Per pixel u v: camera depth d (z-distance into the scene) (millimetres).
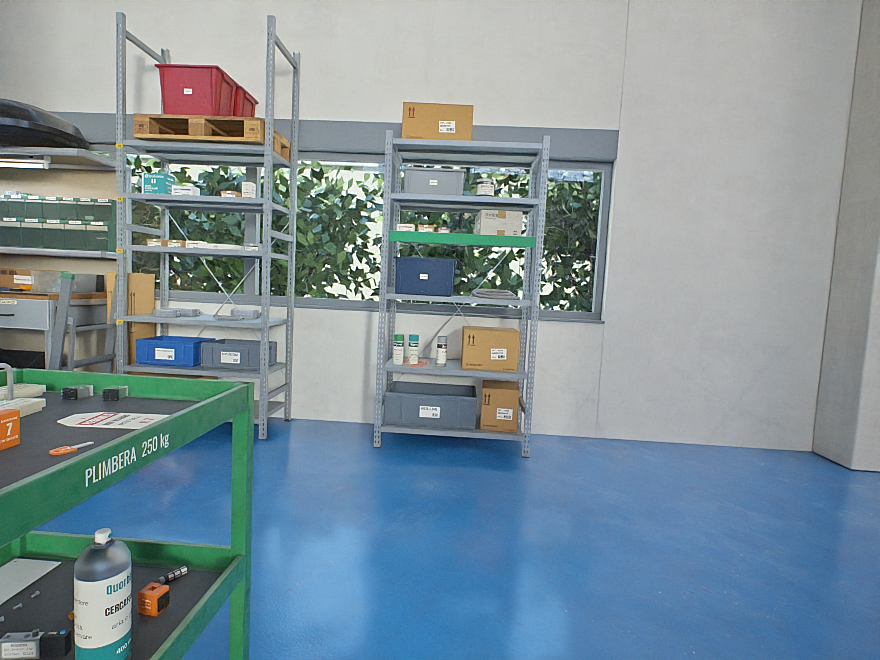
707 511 2493
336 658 1398
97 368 3717
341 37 3551
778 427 3600
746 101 3435
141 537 1985
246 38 3589
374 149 3589
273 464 2835
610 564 1957
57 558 965
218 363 3329
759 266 3518
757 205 3486
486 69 3514
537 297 3108
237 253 3162
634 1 3424
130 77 3658
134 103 3671
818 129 3424
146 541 971
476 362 3208
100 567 665
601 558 1999
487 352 3201
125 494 2361
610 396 3649
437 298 3114
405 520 2239
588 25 3453
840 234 3421
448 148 3208
